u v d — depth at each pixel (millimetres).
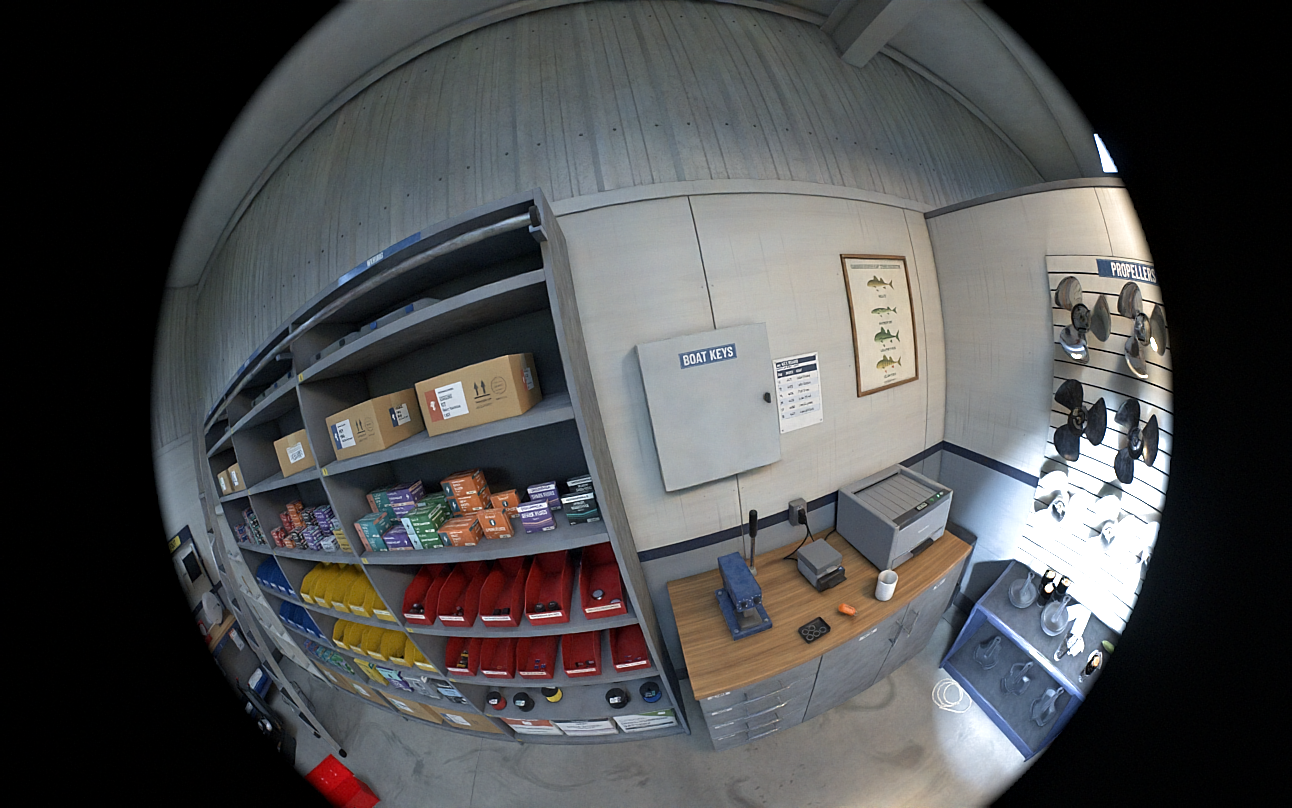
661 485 1210
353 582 855
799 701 853
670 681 1032
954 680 742
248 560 572
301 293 797
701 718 1188
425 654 797
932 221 1114
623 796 721
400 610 789
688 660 867
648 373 1024
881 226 1135
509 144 882
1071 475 498
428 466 1057
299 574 741
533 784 737
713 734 826
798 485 1303
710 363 1046
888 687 972
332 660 787
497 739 997
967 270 1007
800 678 799
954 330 1213
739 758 886
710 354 1039
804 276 1133
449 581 949
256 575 596
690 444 1089
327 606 718
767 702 809
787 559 1258
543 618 839
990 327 961
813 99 970
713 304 1108
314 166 620
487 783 661
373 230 843
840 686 888
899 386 1299
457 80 715
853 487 1248
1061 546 487
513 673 907
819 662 792
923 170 1113
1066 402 522
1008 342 865
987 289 917
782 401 1207
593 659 1000
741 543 1318
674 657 1428
